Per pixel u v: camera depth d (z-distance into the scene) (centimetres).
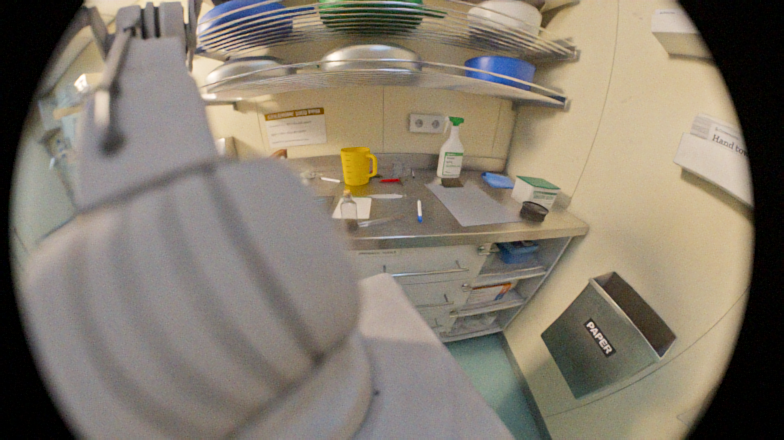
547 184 55.2
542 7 37.7
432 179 79.9
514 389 73.9
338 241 6.5
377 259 50.5
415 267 53.4
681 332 15.4
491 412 14.4
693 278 15.1
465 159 91.9
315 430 7.4
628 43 20.4
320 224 6.2
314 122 78.3
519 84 48.7
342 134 83.0
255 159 6.7
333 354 8.5
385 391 17.3
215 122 71.1
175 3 8.5
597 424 29.7
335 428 7.7
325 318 6.0
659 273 24.7
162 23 8.6
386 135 84.8
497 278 66.0
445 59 66.0
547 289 68.3
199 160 6.0
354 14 39.9
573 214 55.9
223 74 40.0
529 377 69.9
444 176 81.6
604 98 35.5
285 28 44.2
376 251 48.6
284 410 6.4
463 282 59.7
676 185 19.8
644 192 29.2
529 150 75.8
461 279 59.0
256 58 41.9
